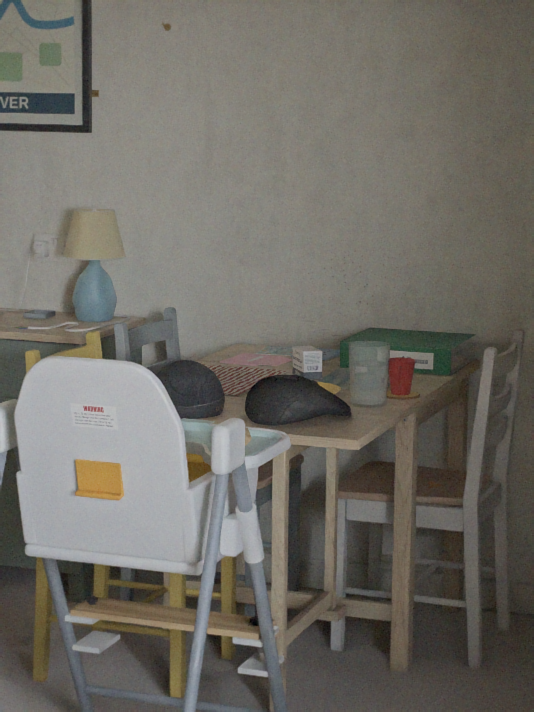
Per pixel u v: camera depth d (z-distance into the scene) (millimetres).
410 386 4436
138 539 3549
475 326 5022
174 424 3417
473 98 4926
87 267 5279
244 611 5074
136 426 3449
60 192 5419
